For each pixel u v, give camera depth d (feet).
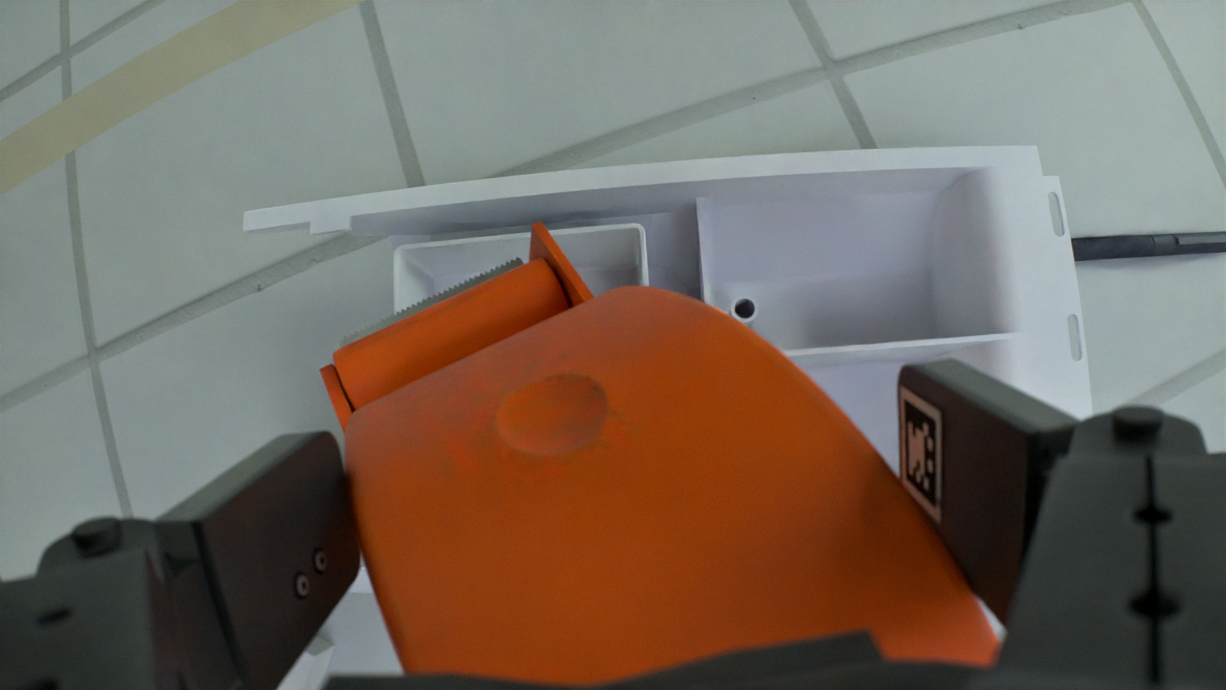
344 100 1.179
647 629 0.248
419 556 0.275
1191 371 1.016
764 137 1.118
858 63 1.124
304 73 1.193
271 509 0.266
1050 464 0.208
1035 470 0.208
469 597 0.260
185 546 0.219
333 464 0.331
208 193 1.178
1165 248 1.014
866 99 1.115
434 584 0.265
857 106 1.115
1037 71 1.102
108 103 1.226
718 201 0.975
